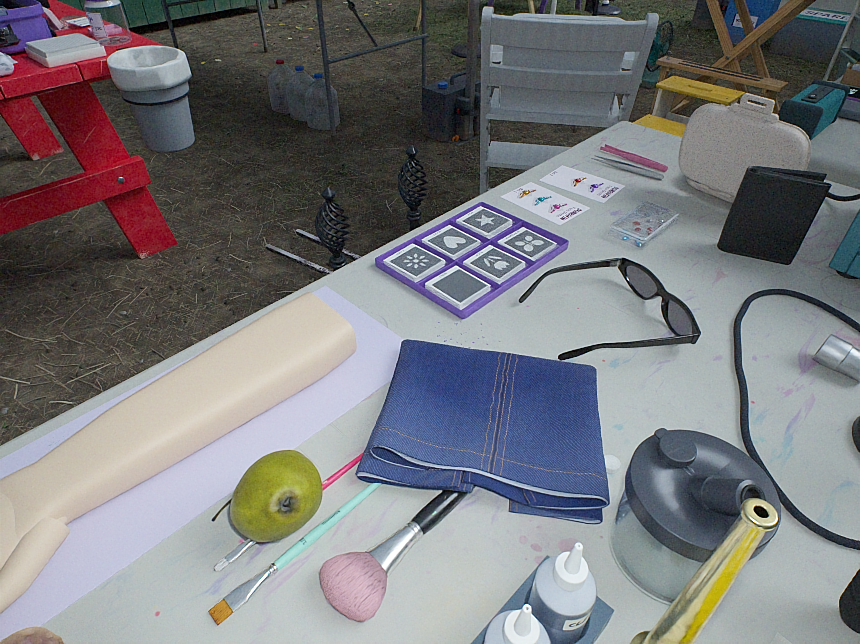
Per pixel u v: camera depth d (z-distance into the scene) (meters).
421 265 0.688
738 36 4.078
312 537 0.423
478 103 2.741
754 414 0.521
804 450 0.490
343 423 0.515
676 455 0.374
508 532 0.433
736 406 0.528
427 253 0.708
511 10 4.950
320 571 0.395
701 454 0.386
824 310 0.635
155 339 1.705
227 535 0.433
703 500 0.355
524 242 0.730
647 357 0.579
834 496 0.456
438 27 4.515
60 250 2.078
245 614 0.388
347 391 0.543
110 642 0.375
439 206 2.313
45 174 2.554
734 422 0.514
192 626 0.383
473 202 0.827
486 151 1.990
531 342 0.597
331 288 0.670
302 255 2.045
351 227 2.192
